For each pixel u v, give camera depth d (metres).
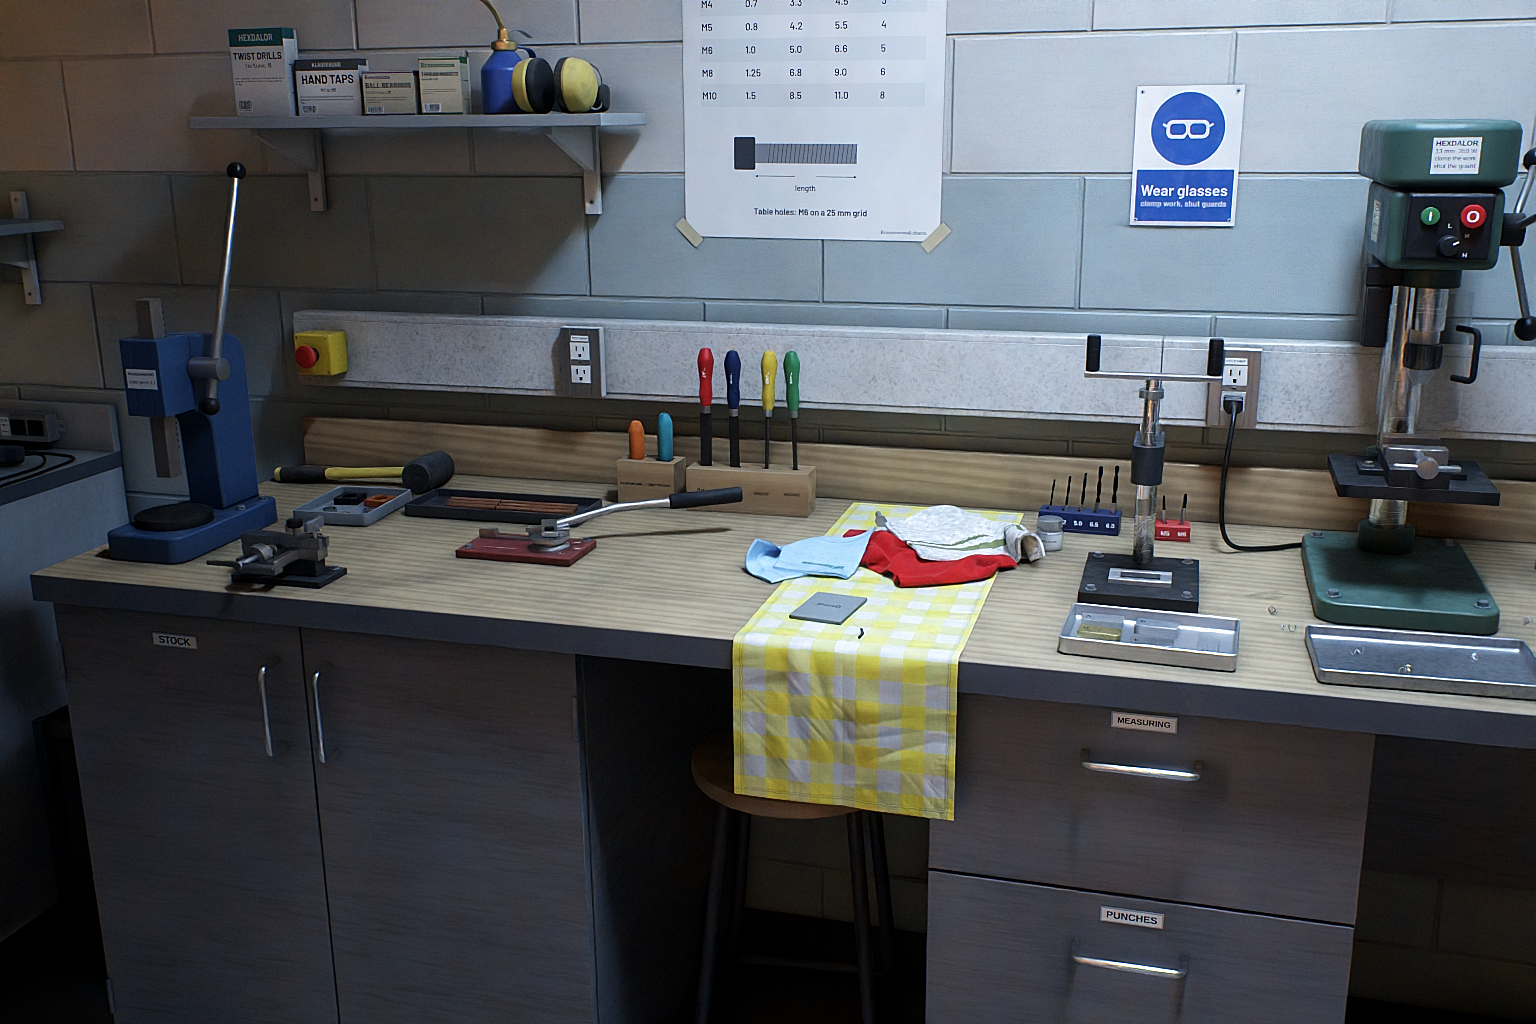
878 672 1.708
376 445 2.615
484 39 2.385
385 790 2.004
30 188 2.710
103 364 2.766
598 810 1.969
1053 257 2.218
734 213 2.340
